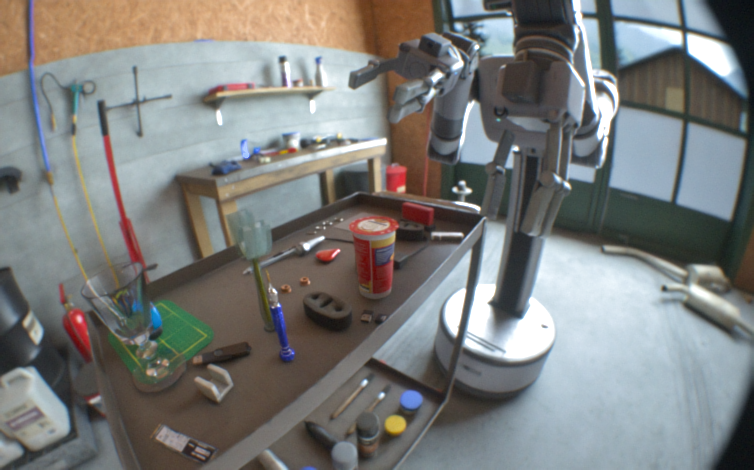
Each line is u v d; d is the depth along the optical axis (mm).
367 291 425
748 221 607
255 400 280
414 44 327
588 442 628
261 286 356
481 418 887
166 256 1643
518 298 1001
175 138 1511
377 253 389
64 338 1224
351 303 424
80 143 1127
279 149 1957
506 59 606
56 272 1159
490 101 705
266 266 557
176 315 426
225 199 1240
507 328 972
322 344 353
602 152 331
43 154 968
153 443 223
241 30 1665
